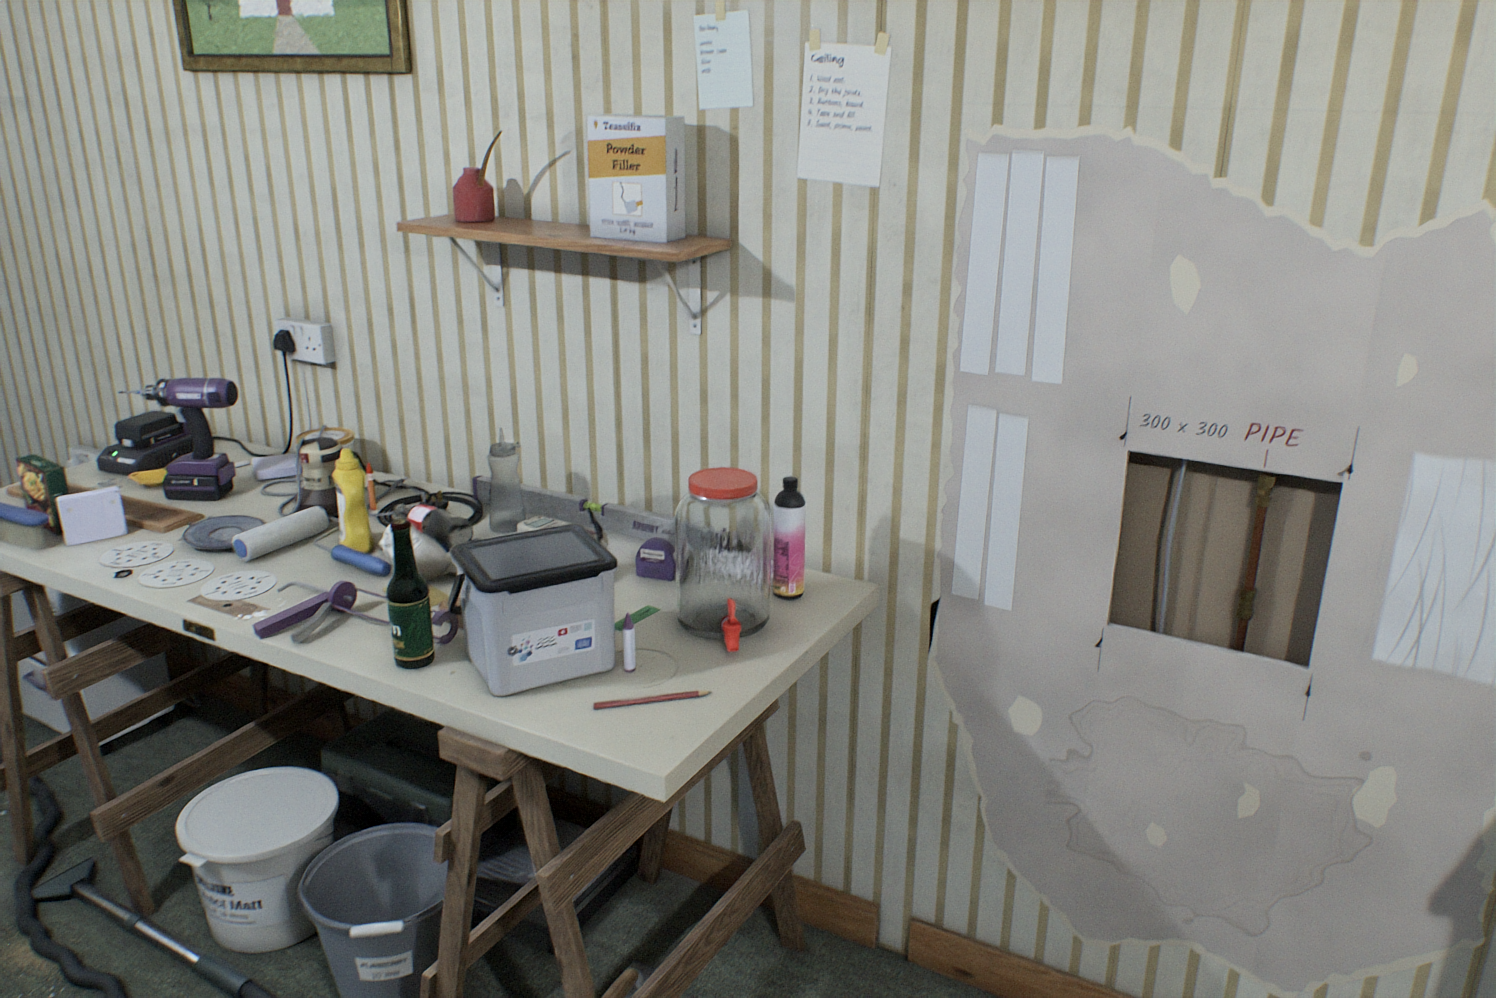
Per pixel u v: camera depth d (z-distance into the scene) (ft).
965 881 7.311
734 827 8.144
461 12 7.239
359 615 6.437
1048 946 7.150
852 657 7.231
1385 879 6.011
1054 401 6.122
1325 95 5.118
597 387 7.587
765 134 6.479
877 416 6.655
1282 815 6.179
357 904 7.530
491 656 5.537
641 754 5.166
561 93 7.056
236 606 6.549
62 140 9.555
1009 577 6.545
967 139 5.941
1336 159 5.168
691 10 6.477
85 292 10.017
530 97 7.174
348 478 7.092
